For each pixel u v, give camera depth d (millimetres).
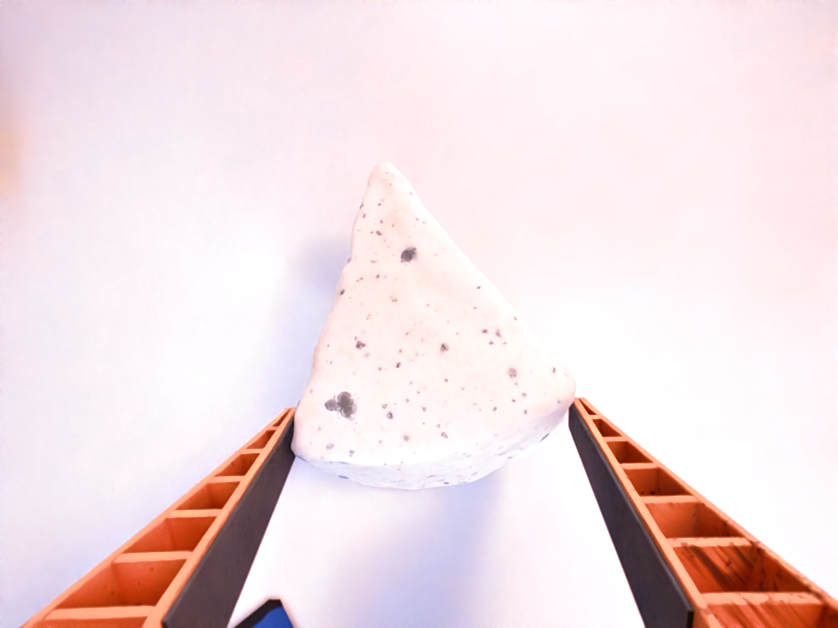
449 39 310
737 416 210
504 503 208
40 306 274
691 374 218
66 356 260
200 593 108
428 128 287
